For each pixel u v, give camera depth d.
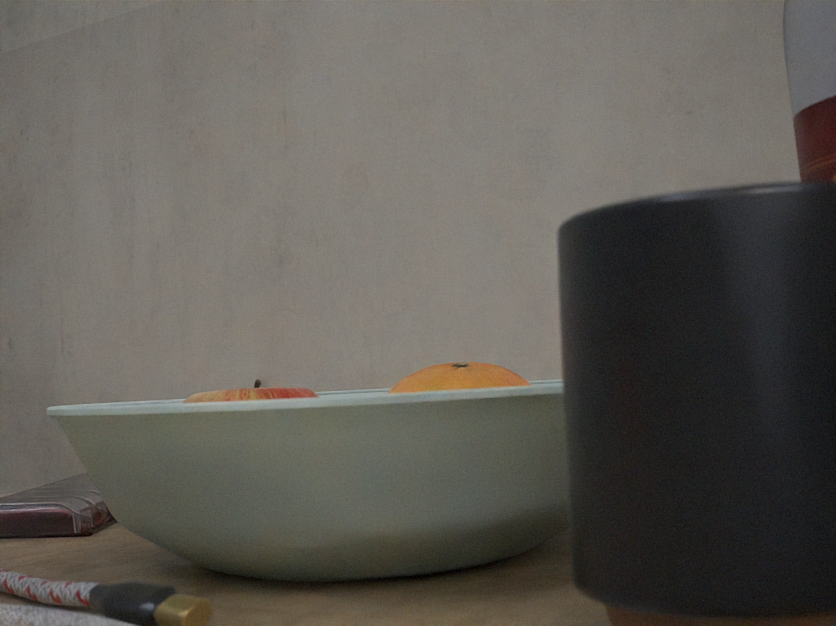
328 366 0.686
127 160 0.776
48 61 0.823
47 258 0.815
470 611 0.297
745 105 0.563
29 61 0.834
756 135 0.560
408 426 0.307
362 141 0.678
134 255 0.770
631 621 0.219
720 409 0.199
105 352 0.781
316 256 0.693
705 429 0.200
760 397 0.197
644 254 0.209
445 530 0.325
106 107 0.789
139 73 0.774
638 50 0.593
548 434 0.327
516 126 0.627
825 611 0.193
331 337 0.685
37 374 0.817
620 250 0.213
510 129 0.629
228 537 0.328
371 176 0.674
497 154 0.633
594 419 0.220
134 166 0.773
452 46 0.649
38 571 0.391
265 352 0.710
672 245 0.205
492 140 0.635
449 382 0.372
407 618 0.292
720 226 0.201
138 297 0.766
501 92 0.633
